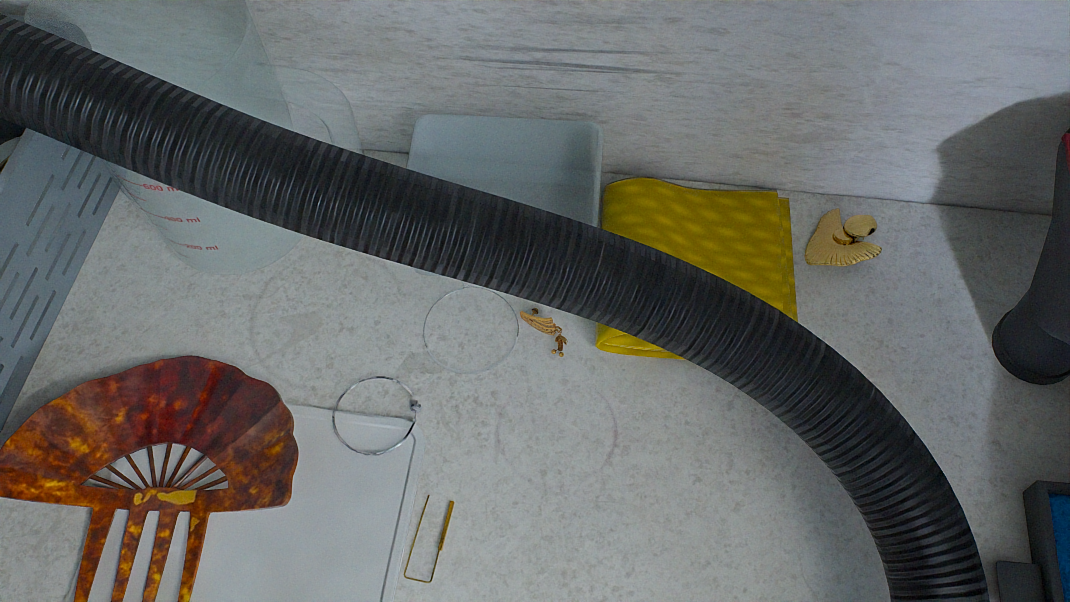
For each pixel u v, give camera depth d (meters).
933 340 0.536
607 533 0.490
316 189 0.384
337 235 0.393
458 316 0.552
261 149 0.381
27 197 0.505
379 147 0.611
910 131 0.531
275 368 0.540
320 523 0.494
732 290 0.419
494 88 0.549
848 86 0.509
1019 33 0.463
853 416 0.413
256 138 0.383
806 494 0.496
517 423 0.520
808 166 0.569
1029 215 0.574
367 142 0.608
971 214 0.576
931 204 0.580
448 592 0.478
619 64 0.518
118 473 0.505
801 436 0.427
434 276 0.566
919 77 0.496
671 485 0.501
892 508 0.412
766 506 0.494
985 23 0.461
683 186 0.582
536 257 0.399
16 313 0.515
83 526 0.499
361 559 0.484
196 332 0.552
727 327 0.411
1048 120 0.510
